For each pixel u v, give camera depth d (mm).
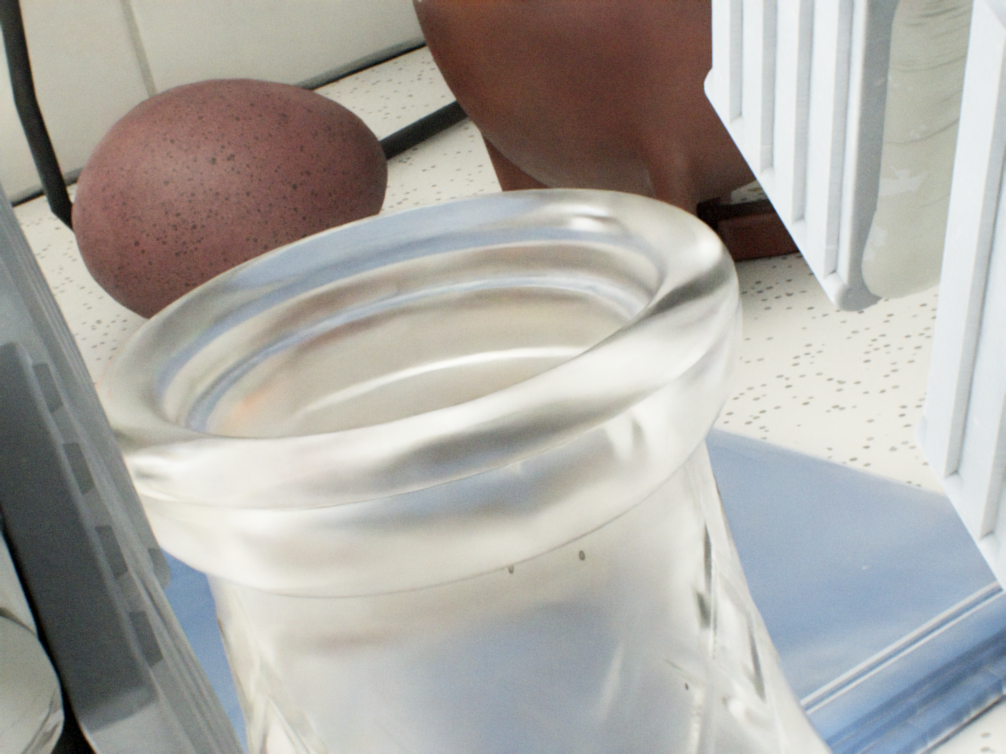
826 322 559
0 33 764
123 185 604
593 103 546
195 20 792
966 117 134
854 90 151
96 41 779
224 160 602
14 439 117
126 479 156
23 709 105
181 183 600
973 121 133
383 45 825
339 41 817
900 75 150
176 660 122
